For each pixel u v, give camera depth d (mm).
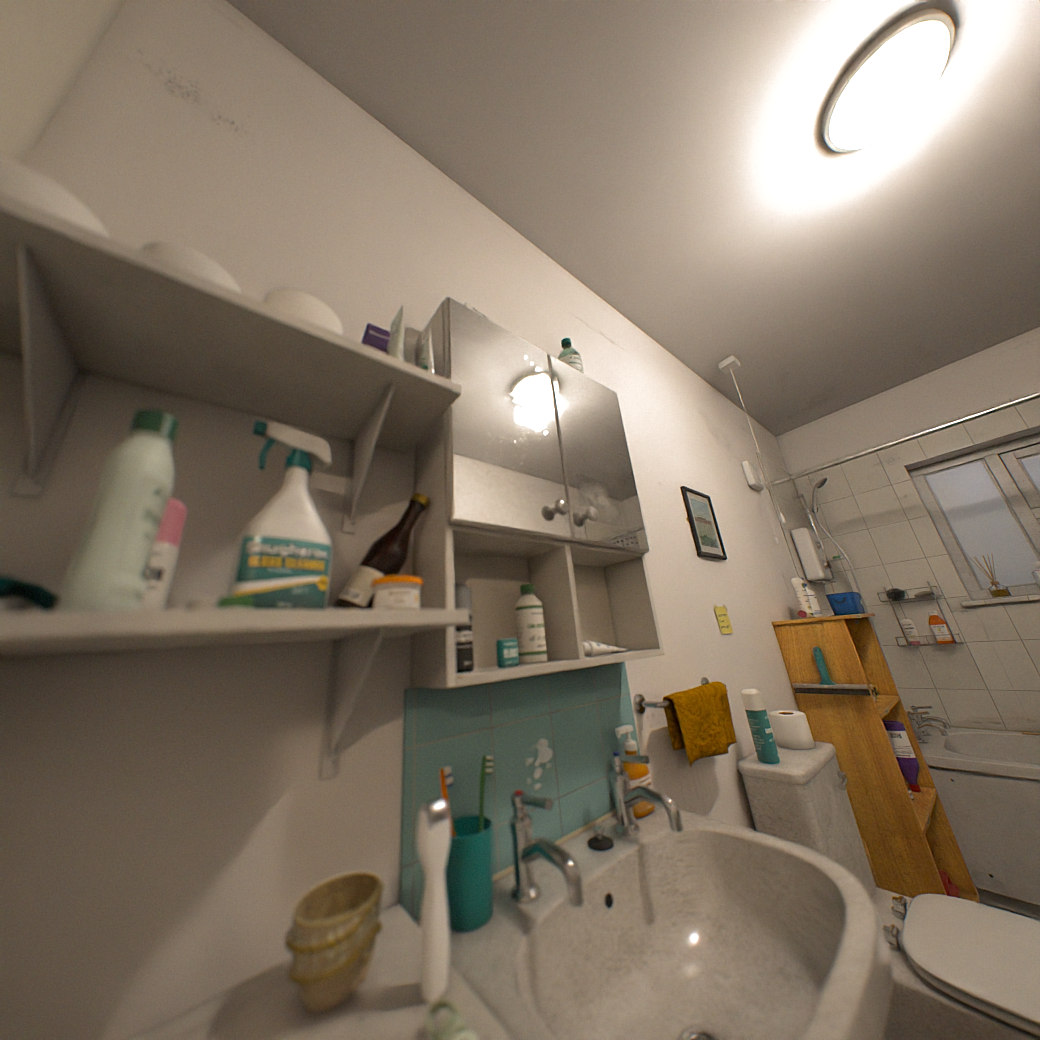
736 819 1067
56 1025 336
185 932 397
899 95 1028
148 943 380
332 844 495
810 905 565
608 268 1529
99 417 484
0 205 316
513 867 567
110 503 316
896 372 2349
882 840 1337
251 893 435
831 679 1513
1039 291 1830
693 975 563
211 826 432
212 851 427
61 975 345
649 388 1680
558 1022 466
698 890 662
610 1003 513
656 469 1463
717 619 1383
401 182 1032
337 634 469
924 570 2262
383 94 1004
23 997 330
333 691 545
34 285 364
